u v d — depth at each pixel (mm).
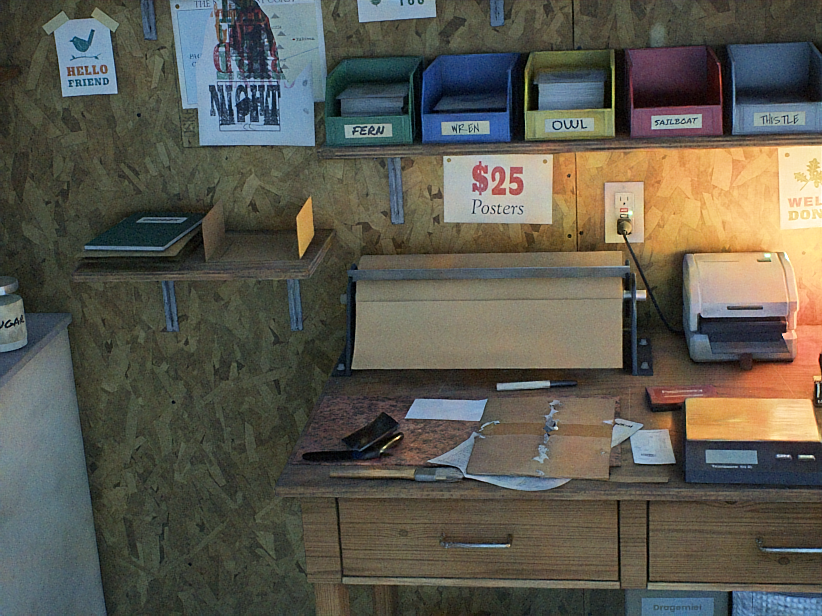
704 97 2572
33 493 2721
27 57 2736
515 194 2687
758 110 2336
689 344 2547
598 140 2375
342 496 2150
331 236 2719
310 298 2812
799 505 2085
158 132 2747
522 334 2477
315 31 2641
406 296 2525
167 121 2737
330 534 2207
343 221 2752
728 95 2464
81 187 2805
